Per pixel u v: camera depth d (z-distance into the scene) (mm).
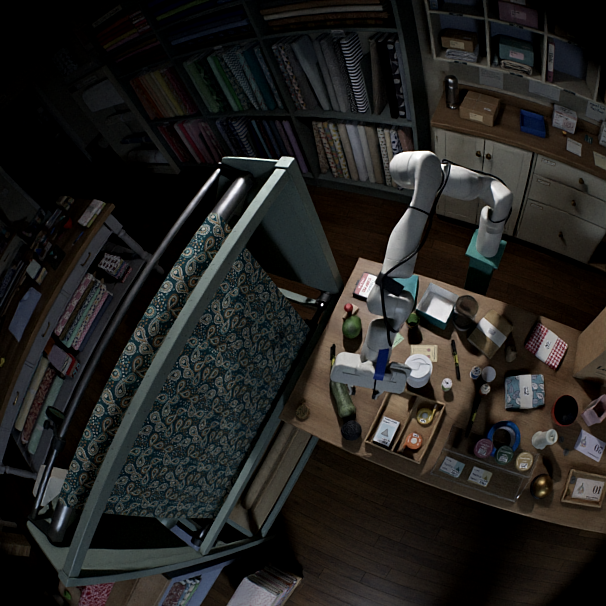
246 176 900
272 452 1694
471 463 917
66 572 487
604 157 1218
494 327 1067
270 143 2664
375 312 781
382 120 1908
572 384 902
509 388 967
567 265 1938
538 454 851
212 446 1070
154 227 3274
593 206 1401
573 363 930
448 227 2342
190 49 1922
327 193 2795
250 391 1173
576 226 1611
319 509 1770
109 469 587
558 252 1892
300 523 1756
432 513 1585
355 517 1696
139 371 765
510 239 2158
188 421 949
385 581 1460
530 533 1324
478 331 1081
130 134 3739
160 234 3189
